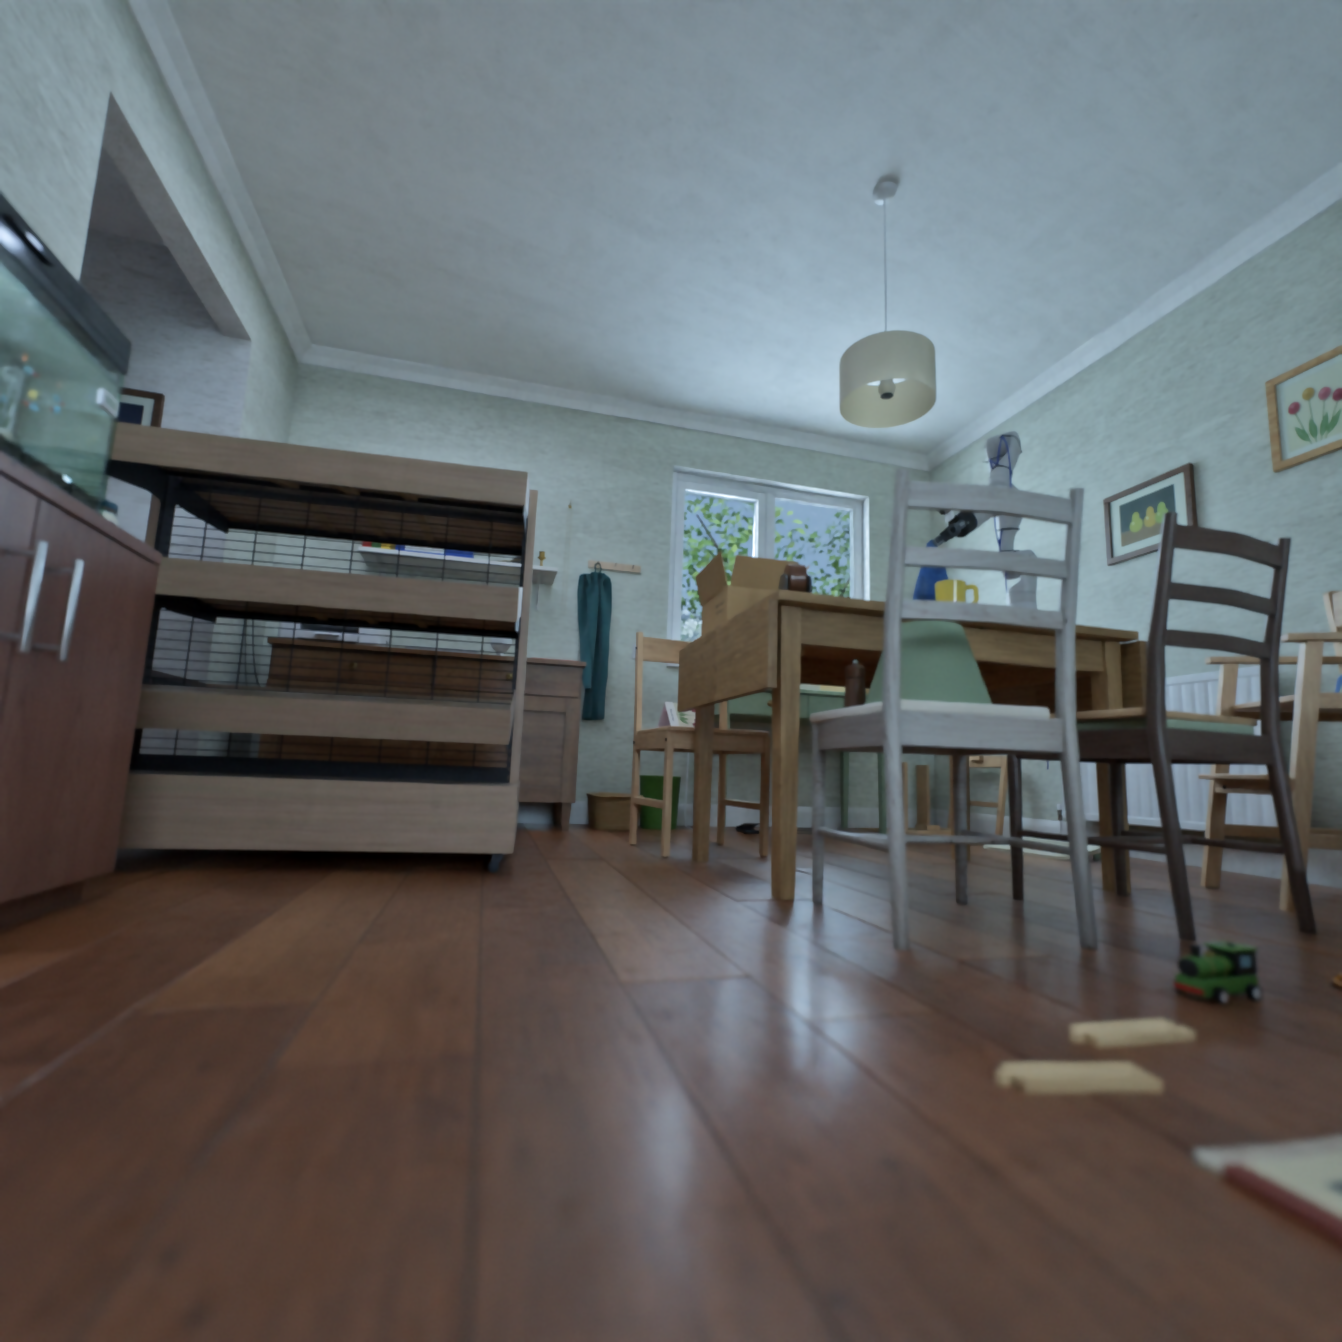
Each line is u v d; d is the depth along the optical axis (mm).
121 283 2757
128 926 1136
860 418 2458
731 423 4046
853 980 986
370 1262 399
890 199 2414
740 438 4114
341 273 2933
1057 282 2830
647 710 3748
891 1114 595
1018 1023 830
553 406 3822
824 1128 567
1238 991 963
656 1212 451
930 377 2192
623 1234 429
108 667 1279
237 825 1702
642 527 3874
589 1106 589
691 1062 687
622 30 1930
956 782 1672
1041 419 3538
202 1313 360
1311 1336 370
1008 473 2215
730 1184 485
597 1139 537
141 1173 477
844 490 4265
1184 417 2786
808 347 3327
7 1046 672
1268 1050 779
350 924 1204
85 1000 798
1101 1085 655
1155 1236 449
